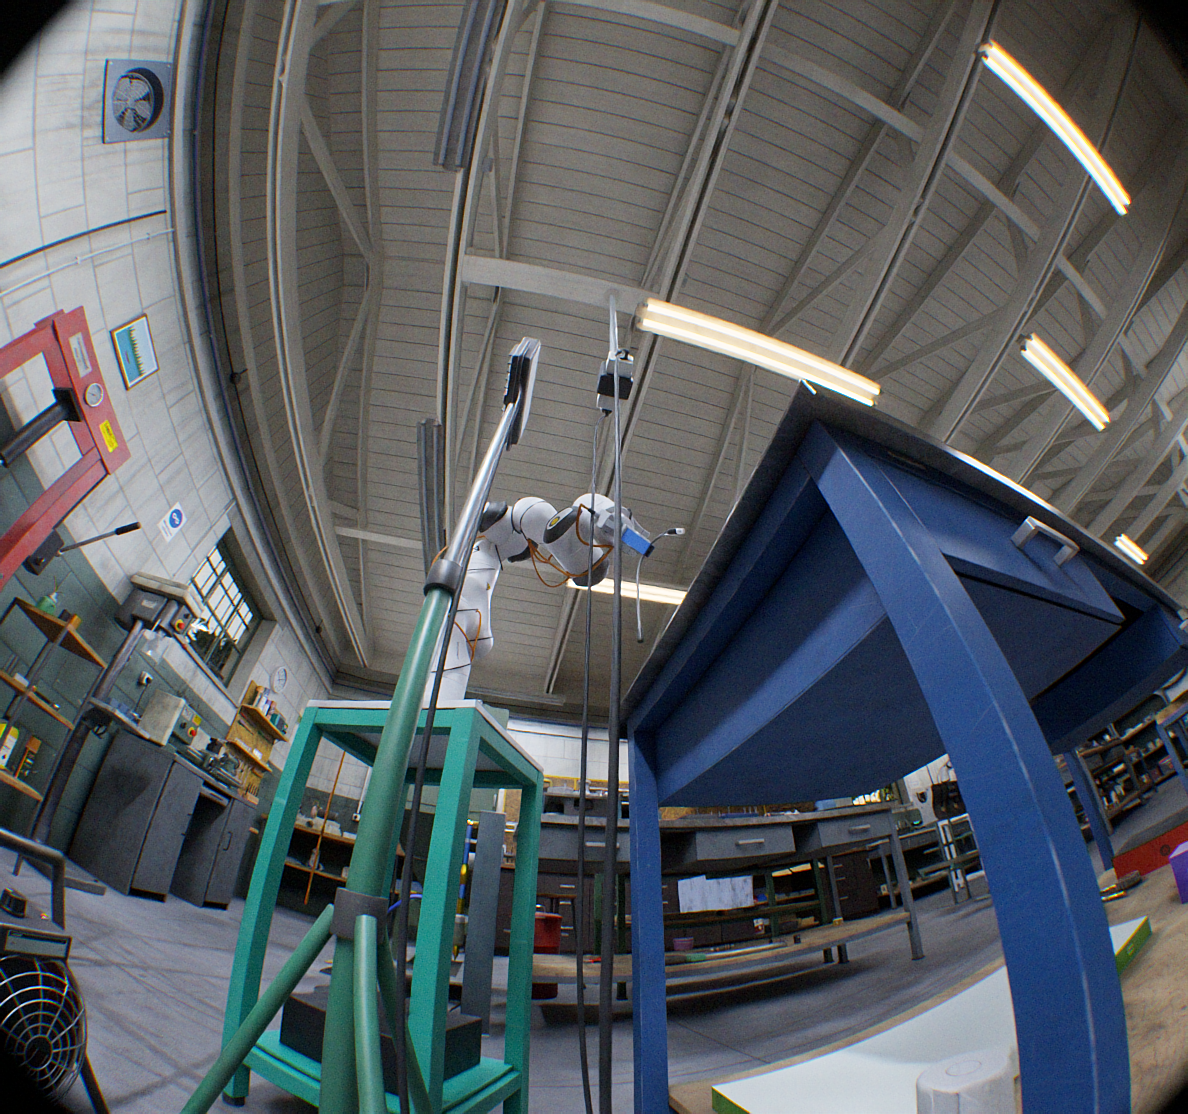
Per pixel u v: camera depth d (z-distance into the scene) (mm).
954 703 178
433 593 485
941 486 350
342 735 799
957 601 205
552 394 3851
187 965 604
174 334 1446
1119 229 1503
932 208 2176
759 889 3843
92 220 655
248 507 2584
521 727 4917
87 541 908
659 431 4101
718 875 2361
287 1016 353
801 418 357
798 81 1637
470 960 1047
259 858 516
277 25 849
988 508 367
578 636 5220
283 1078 240
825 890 3649
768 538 412
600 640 5276
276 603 3176
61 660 1006
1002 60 680
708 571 500
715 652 552
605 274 3216
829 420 357
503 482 4225
